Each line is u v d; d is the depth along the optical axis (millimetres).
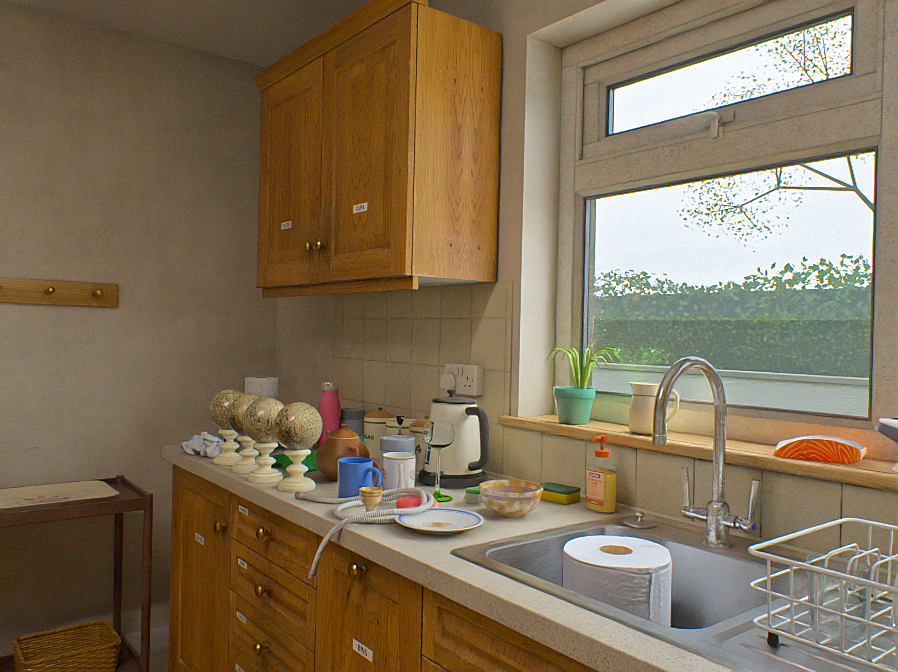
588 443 1778
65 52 2683
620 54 1916
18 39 2591
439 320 2260
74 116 2705
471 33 1981
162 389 2916
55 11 2645
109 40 2775
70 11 2642
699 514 1406
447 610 1258
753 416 1599
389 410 2473
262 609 1850
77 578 2736
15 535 2609
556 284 2070
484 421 1828
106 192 2777
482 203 2014
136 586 2866
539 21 1947
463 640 1221
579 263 2025
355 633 1493
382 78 1966
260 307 3164
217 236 3043
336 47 2167
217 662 2102
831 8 1511
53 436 2679
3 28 2562
